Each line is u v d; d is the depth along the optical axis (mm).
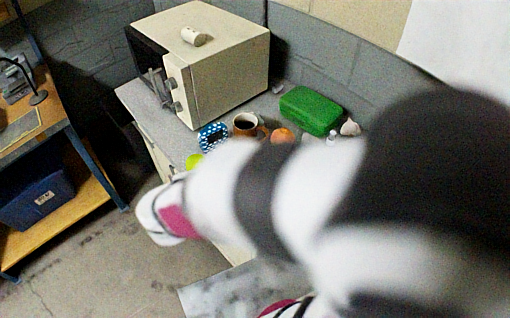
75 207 1541
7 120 1089
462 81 449
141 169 1973
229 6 1148
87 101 1847
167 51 795
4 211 1201
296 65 1045
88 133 2012
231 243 126
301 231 85
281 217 90
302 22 895
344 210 58
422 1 430
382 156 62
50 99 1166
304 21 885
